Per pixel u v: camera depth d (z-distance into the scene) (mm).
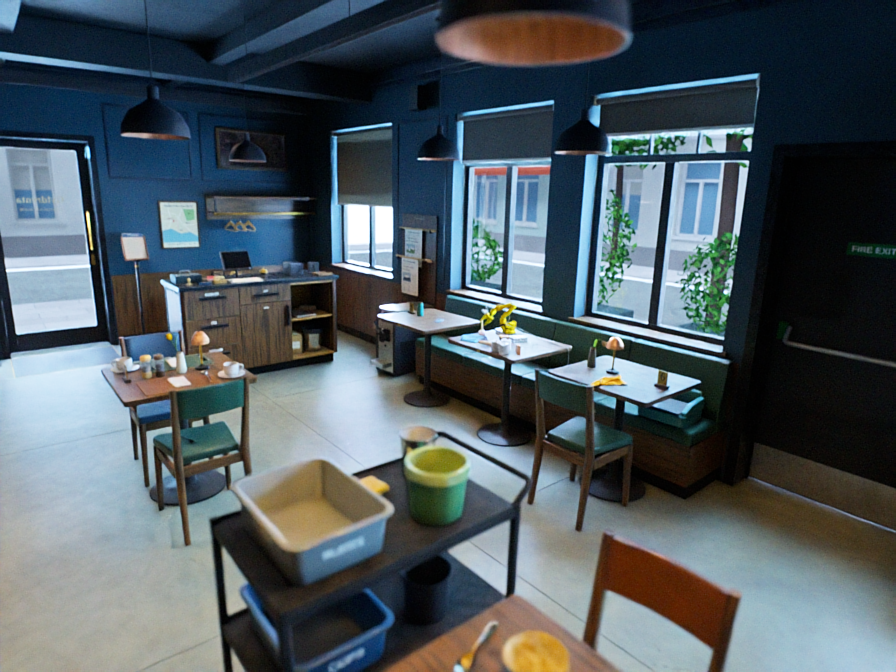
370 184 6669
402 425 4544
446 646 1363
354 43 4995
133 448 3801
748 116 3392
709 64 3456
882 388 3165
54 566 2734
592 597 1684
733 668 2241
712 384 3595
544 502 3451
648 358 3937
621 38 1015
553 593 2655
